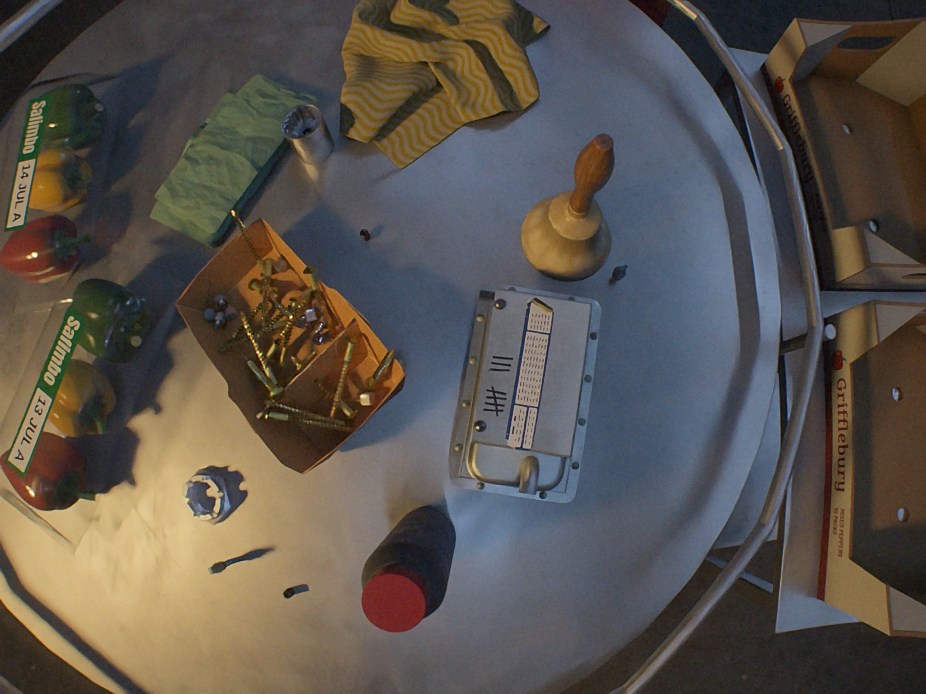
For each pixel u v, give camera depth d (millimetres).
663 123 467
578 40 489
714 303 433
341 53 496
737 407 415
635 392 422
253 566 406
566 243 403
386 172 466
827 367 589
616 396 422
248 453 424
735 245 442
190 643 392
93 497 387
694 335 428
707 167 457
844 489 524
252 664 388
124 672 387
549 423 331
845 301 613
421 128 472
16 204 391
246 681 385
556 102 474
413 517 362
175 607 399
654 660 334
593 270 435
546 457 369
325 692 383
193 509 402
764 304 431
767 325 427
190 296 419
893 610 429
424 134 470
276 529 412
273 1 519
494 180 460
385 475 417
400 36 453
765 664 1132
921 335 594
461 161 465
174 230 466
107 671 387
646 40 487
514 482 367
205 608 399
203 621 397
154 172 481
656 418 417
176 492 420
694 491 404
